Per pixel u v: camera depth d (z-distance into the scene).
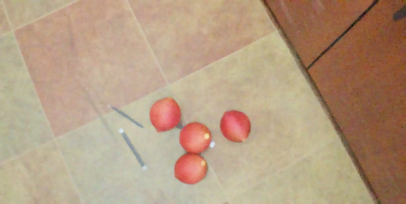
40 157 1.022
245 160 1.022
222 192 0.995
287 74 1.098
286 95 1.079
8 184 0.995
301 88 1.085
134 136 1.044
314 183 0.999
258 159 1.023
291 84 1.089
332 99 0.927
